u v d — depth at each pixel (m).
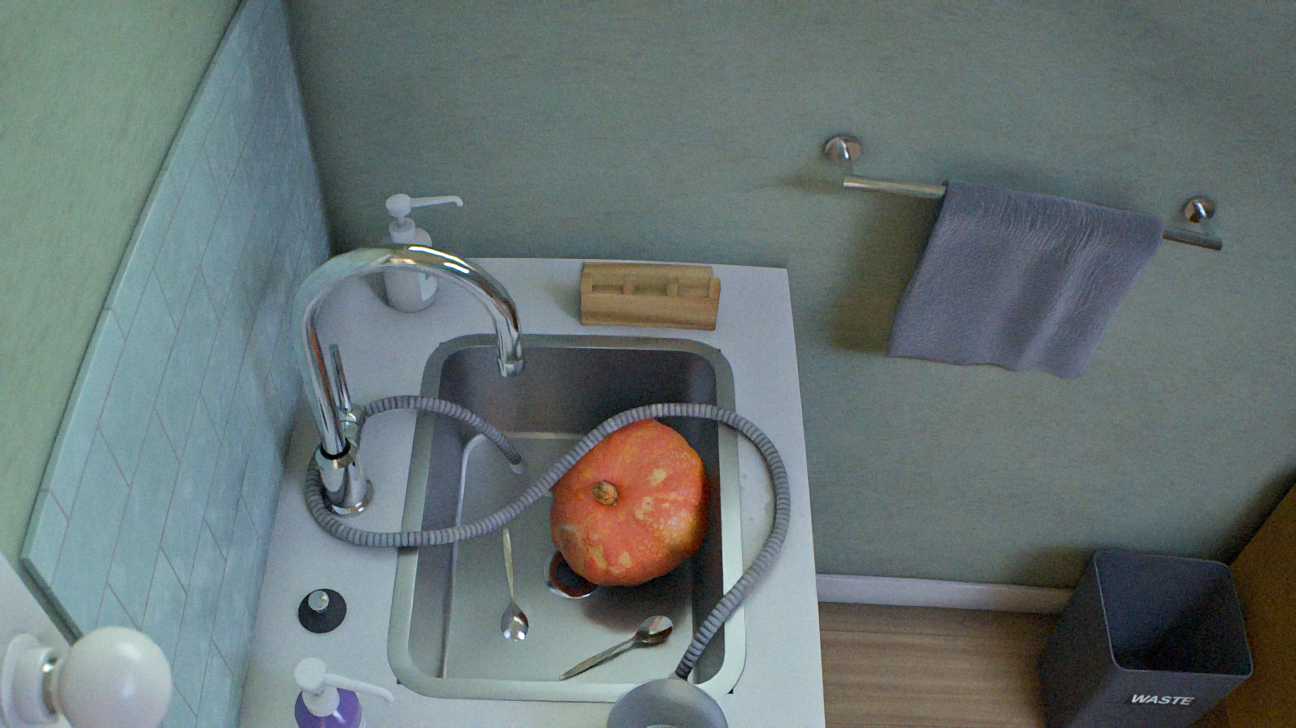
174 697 0.893
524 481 1.357
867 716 2.031
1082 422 1.612
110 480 0.737
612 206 1.299
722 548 1.154
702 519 1.218
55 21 0.559
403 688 1.091
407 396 1.197
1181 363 1.461
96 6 0.606
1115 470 1.712
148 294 0.765
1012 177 1.200
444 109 1.159
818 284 1.404
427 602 1.194
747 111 1.153
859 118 1.148
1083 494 1.780
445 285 1.297
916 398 1.600
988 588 2.048
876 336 1.487
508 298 0.911
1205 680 1.711
